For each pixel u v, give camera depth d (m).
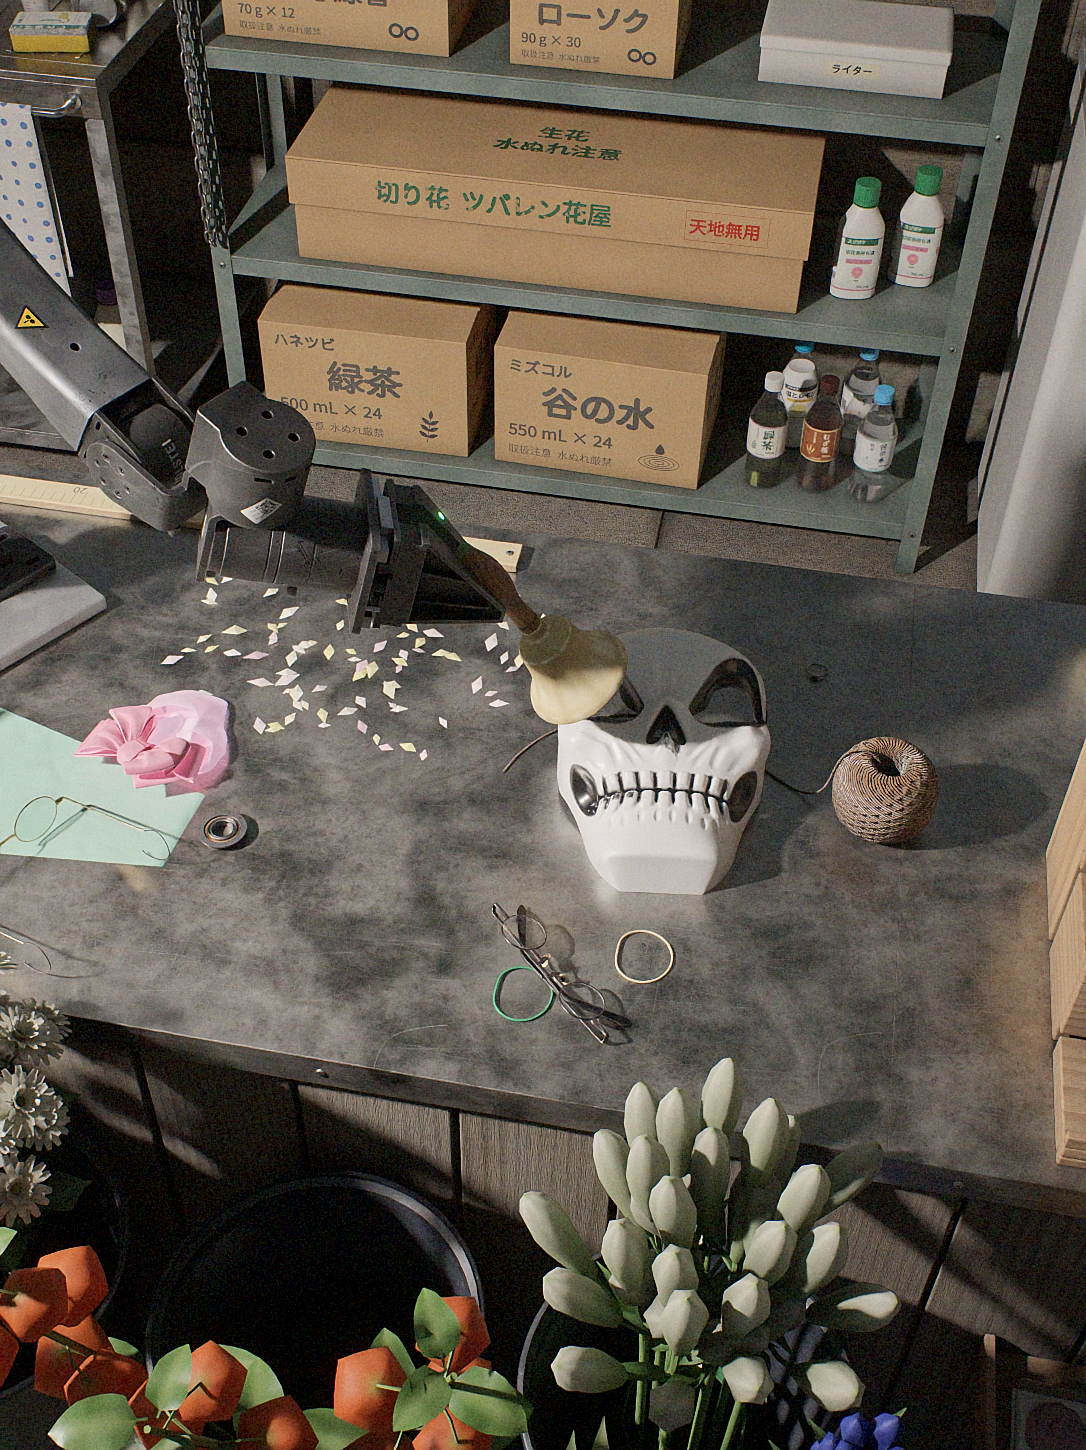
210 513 1.072
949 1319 1.258
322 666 1.434
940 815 1.325
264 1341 1.323
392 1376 0.919
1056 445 2.438
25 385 1.114
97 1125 1.295
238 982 1.197
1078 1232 1.143
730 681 1.318
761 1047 1.166
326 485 3.016
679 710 1.283
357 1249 1.279
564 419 2.821
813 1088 1.143
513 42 2.401
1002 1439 1.225
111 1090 1.254
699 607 1.499
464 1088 1.144
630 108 2.392
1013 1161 1.106
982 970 1.218
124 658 1.436
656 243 2.548
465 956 1.217
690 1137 1.010
